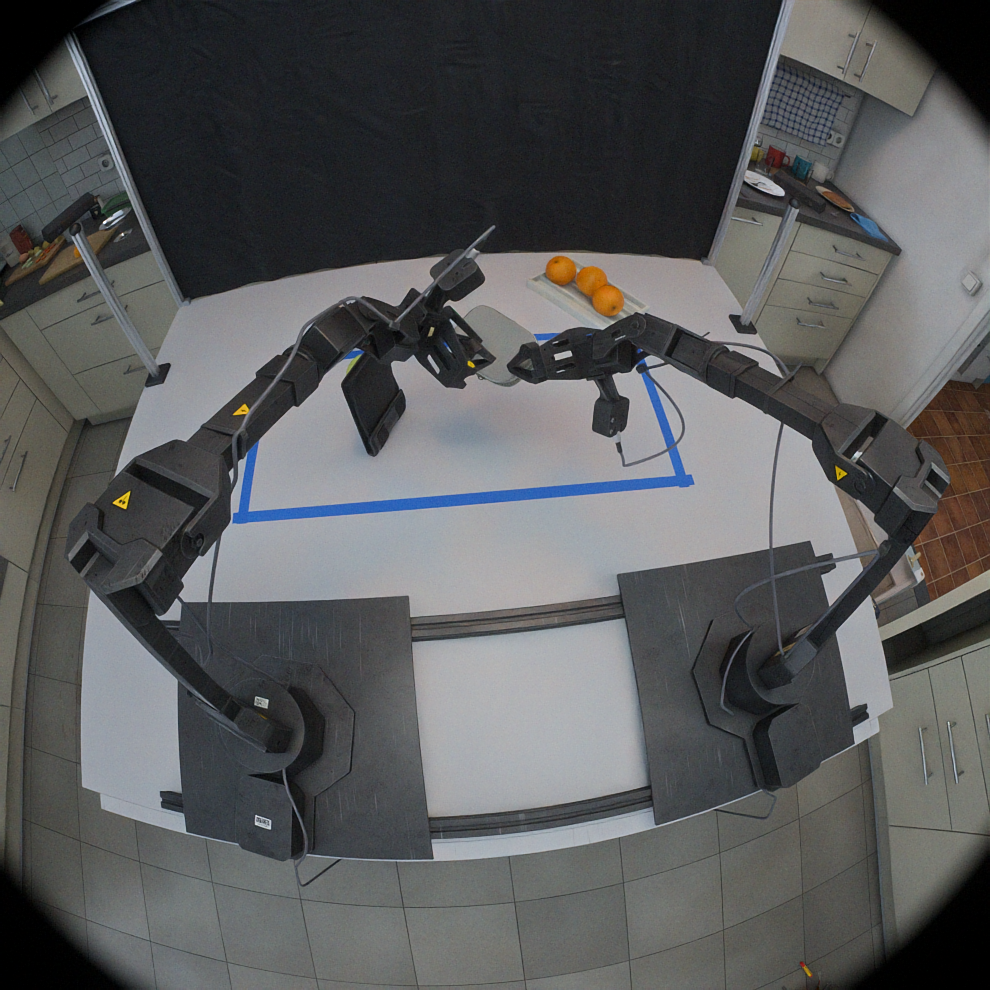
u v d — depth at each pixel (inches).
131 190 27.48
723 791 20.14
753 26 20.41
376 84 26.68
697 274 43.91
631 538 29.35
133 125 22.75
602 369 21.88
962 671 29.62
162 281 48.48
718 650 23.99
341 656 24.17
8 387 46.88
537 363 21.93
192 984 27.69
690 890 38.58
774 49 21.32
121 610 8.95
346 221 38.52
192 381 35.87
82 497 64.05
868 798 41.13
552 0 20.85
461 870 41.60
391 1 19.96
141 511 9.96
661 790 20.52
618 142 33.23
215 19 17.54
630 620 25.37
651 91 28.09
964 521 63.48
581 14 21.87
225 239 36.92
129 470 11.19
